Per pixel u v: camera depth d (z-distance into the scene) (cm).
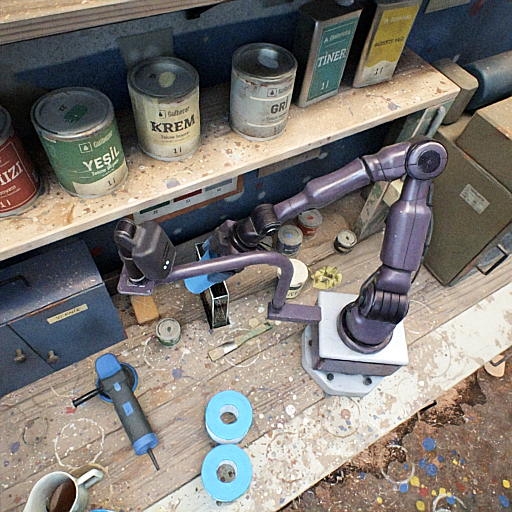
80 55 66.4
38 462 91.6
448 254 119.1
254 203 127.6
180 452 95.2
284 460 96.2
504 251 103.7
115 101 76.0
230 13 74.3
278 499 91.7
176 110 62.9
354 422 102.2
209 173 70.3
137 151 71.7
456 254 116.5
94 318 92.2
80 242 88.7
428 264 127.8
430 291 125.3
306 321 97.9
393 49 83.3
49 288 82.2
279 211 76.5
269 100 68.6
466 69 104.3
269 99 68.4
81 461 92.4
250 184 118.6
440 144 69.0
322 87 81.2
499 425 190.6
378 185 114.0
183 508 89.2
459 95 99.0
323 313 98.1
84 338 96.8
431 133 96.8
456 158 104.2
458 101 100.3
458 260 116.7
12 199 60.2
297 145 76.2
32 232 60.7
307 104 82.4
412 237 75.7
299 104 81.9
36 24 39.2
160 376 104.3
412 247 76.6
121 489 90.2
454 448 183.3
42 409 97.7
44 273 83.9
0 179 56.7
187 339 110.3
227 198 118.0
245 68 66.4
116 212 64.8
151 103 61.4
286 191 131.9
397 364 93.9
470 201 105.5
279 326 114.7
